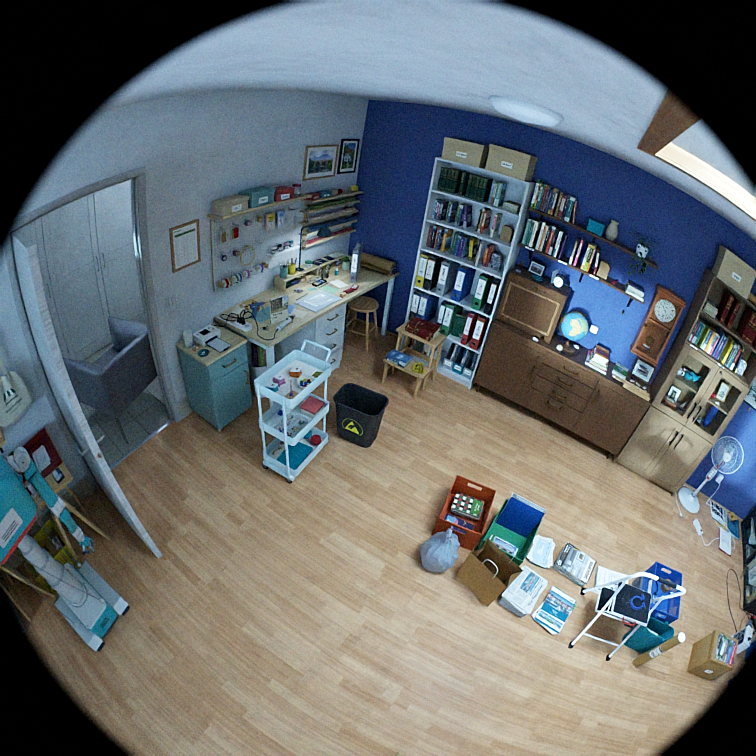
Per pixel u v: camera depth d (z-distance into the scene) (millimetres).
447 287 3435
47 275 2394
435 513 2714
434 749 1505
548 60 516
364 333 4275
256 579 2146
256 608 2008
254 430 3025
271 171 2511
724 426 2446
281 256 3126
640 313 2779
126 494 2348
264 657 1793
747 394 2407
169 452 2709
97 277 3025
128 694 1346
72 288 2782
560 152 2380
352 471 2884
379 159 3210
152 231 1919
